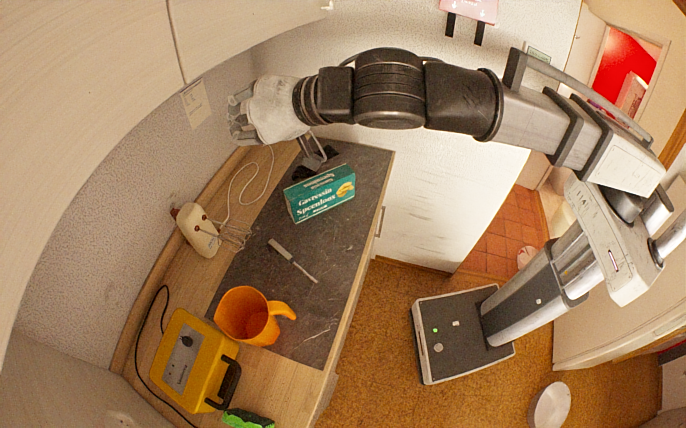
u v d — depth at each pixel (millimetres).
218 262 683
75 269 301
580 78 1077
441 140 888
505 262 1667
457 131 220
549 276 678
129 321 478
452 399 1100
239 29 329
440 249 1408
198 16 229
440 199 1120
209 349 433
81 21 65
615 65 989
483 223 1138
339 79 217
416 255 1528
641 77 791
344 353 1324
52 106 81
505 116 195
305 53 762
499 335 978
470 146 858
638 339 415
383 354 1317
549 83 526
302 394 474
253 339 435
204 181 797
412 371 1241
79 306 302
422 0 503
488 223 1125
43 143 84
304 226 766
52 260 227
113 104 168
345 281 659
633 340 437
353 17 614
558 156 211
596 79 1288
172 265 665
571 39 361
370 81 192
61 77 78
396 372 1244
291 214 743
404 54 182
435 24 556
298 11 474
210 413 408
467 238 1261
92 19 78
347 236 745
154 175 556
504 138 215
